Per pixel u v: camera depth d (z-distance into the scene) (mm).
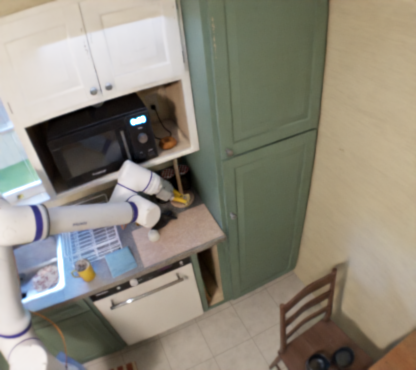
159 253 1524
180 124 1596
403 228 1186
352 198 1457
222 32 999
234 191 1475
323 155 1568
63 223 864
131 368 1854
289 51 1165
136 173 1252
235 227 1638
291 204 1761
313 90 1339
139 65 1117
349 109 1275
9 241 712
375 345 1597
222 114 1196
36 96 996
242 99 1199
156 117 1715
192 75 1230
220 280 2064
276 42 1115
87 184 1317
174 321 1949
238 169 1414
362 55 1091
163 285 1585
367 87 1132
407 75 935
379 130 1154
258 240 1815
